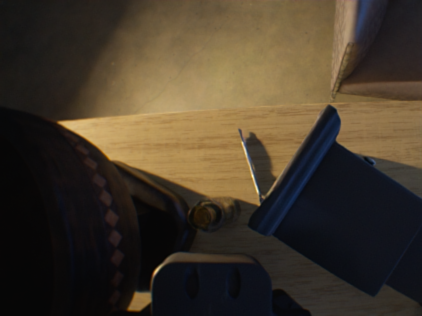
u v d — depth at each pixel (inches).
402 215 9.15
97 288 6.97
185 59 56.67
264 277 4.44
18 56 55.09
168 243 14.93
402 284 12.54
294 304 10.82
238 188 17.23
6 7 56.56
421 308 15.72
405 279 12.57
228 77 56.56
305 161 8.51
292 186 8.44
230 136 17.61
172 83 55.90
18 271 9.74
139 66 56.06
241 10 58.62
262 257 16.76
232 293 4.30
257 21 58.42
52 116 53.72
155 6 58.03
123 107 54.78
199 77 56.30
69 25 56.64
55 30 56.33
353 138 17.94
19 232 9.96
